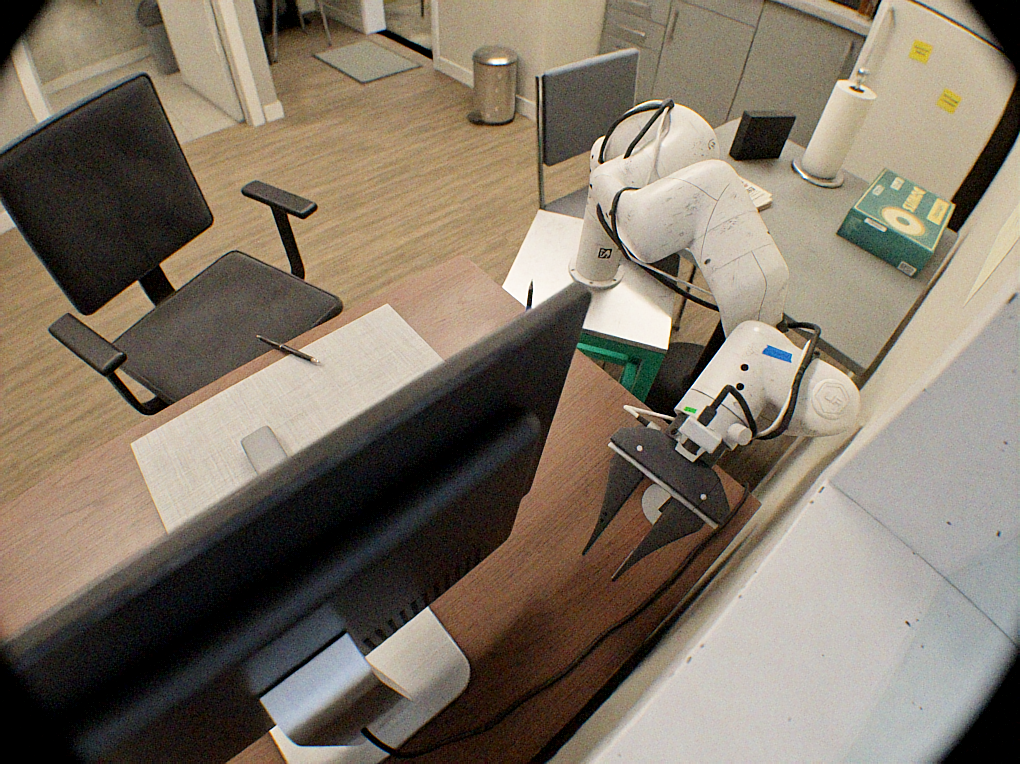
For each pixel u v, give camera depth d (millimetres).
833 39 1951
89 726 212
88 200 1031
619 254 1078
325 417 761
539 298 1090
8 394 1611
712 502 517
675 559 653
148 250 1203
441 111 2985
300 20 3752
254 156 2613
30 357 1720
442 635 576
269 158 2601
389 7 4310
